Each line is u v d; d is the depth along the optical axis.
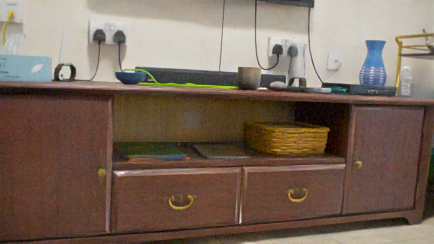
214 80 1.630
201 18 1.778
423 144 1.740
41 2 1.545
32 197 1.213
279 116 1.941
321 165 1.574
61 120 1.216
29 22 1.539
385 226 1.757
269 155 1.590
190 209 1.398
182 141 1.788
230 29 1.831
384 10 2.117
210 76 1.622
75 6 1.591
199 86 1.537
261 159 1.502
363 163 1.637
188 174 1.380
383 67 1.946
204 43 1.797
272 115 1.927
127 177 1.308
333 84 1.741
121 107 1.677
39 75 1.187
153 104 1.722
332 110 1.700
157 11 1.708
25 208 1.209
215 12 1.797
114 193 1.305
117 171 1.301
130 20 1.674
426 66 2.267
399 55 2.056
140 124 1.714
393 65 2.182
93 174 1.269
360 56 2.098
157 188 1.348
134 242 1.453
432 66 2.284
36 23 1.549
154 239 1.369
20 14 1.505
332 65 2.034
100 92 1.247
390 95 1.745
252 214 1.486
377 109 1.628
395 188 1.715
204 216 1.420
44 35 1.565
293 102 1.958
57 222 1.248
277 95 1.449
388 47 2.155
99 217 1.292
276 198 1.513
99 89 1.234
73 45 1.608
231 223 1.468
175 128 1.769
